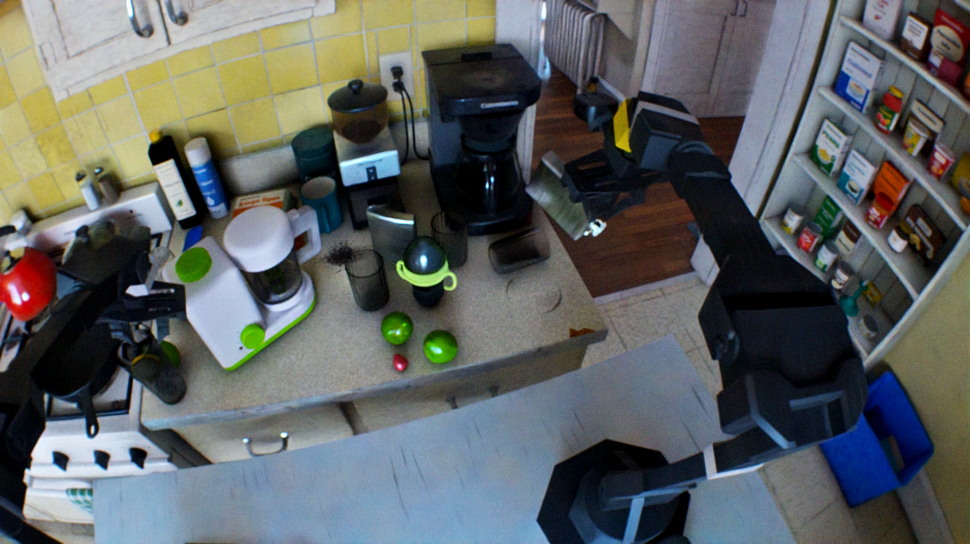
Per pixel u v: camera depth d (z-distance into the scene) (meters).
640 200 0.591
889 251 1.111
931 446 1.044
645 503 0.482
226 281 0.650
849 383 0.206
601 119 0.546
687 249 2.235
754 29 2.670
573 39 3.002
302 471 0.603
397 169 0.923
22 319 0.769
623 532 0.472
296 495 0.577
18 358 0.255
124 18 0.473
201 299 0.626
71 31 0.443
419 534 0.548
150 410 0.682
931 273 1.039
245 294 0.692
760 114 1.482
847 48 1.141
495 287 0.888
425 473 0.610
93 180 0.918
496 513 0.570
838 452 1.333
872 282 1.355
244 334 0.713
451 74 0.817
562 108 3.177
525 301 0.865
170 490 0.555
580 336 0.811
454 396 0.886
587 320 0.833
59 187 0.884
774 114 1.411
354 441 0.641
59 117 0.766
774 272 0.265
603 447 0.623
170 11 0.467
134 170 0.951
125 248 0.430
